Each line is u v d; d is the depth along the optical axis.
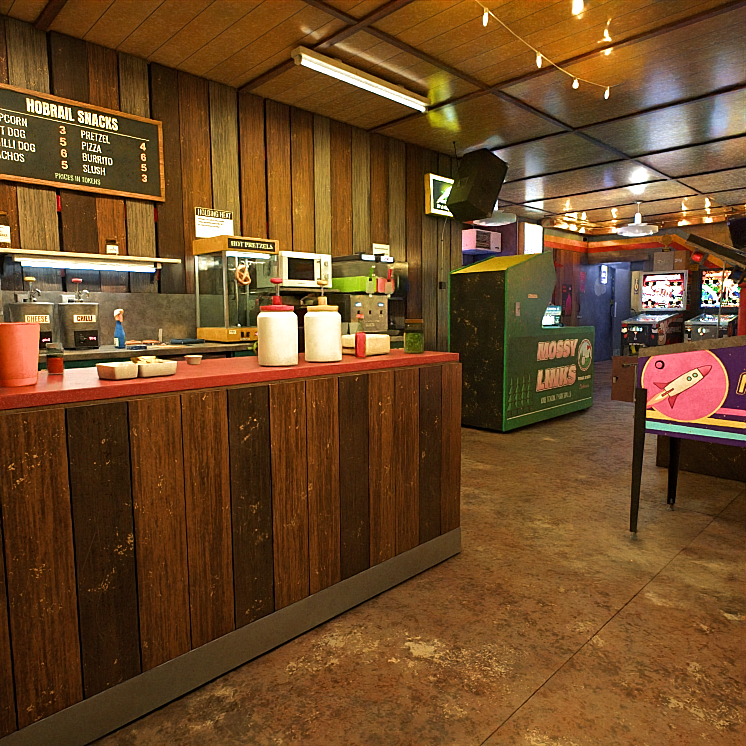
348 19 3.034
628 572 2.295
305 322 1.982
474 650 1.773
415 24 3.125
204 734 1.426
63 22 3.083
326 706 1.525
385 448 2.088
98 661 1.391
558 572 2.298
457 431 2.403
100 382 1.446
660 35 3.265
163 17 3.036
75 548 1.335
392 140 5.162
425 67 3.676
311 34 3.231
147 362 1.567
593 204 8.452
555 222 9.663
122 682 1.436
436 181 5.538
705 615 1.969
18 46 3.056
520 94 4.143
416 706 1.523
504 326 4.759
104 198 3.424
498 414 4.870
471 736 1.414
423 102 4.115
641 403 2.552
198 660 1.585
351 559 2.002
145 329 3.651
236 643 1.672
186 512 1.534
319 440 1.855
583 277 11.017
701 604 2.042
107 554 1.389
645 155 5.738
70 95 3.253
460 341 5.110
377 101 4.266
